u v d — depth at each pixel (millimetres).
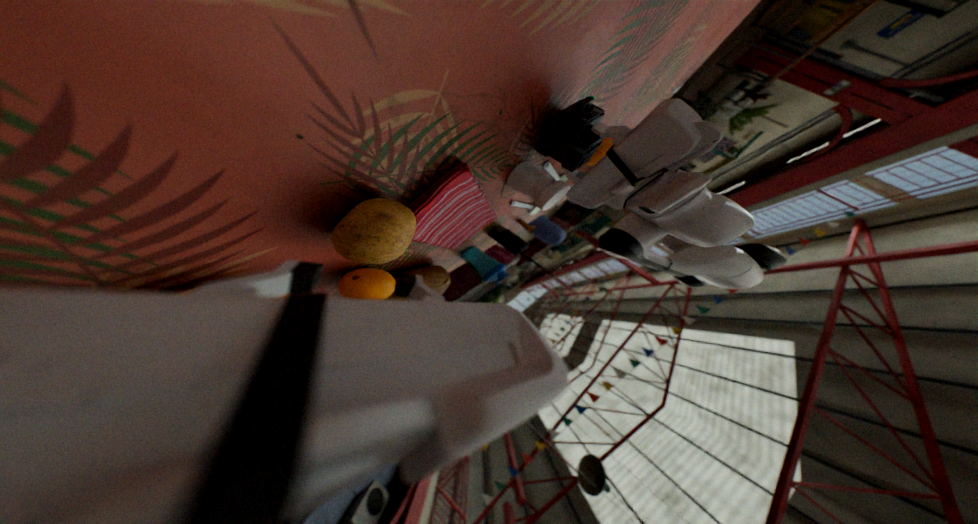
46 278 104
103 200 94
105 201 95
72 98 71
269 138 112
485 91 172
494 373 72
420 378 61
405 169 190
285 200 146
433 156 198
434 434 58
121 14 65
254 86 94
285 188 139
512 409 53
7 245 88
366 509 3338
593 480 2686
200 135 96
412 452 60
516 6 133
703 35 345
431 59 128
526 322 114
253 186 126
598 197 335
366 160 158
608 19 189
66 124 74
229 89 90
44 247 95
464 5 116
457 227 365
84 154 81
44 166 78
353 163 154
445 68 138
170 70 78
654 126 198
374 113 134
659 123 193
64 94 70
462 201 293
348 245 173
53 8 59
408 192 219
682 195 217
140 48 71
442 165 216
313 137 124
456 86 153
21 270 97
